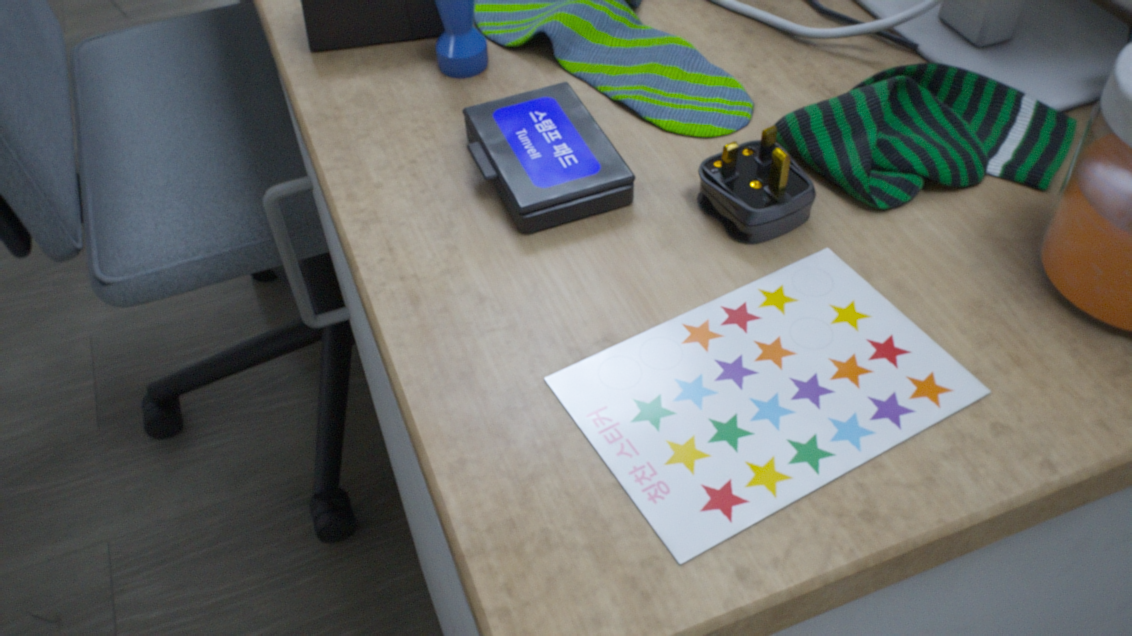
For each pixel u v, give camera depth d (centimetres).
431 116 54.4
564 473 38.0
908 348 41.4
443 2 53.7
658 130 52.7
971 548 37.7
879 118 47.8
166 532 123.5
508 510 37.0
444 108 54.8
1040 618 51.7
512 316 43.8
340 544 121.3
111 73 110.9
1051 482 36.9
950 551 37.1
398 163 51.6
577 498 37.2
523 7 61.3
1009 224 46.5
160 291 90.8
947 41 56.3
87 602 117.3
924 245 45.8
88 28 208.6
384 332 43.4
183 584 118.4
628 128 52.9
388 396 51.0
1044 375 40.3
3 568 120.9
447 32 55.6
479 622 34.3
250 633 113.8
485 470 38.2
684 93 54.4
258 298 151.2
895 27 57.8
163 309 150.4
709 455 38.2
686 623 33.6
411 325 43.7
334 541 120.7
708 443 38.6
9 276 156.9
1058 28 56.7
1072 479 37.1
